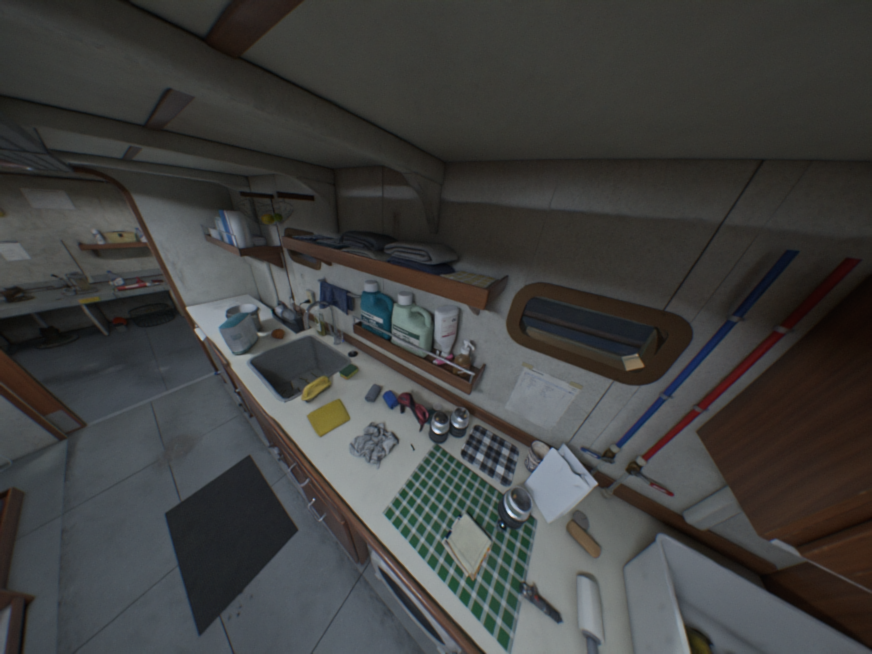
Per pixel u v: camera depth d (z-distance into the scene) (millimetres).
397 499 683
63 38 159
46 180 2119
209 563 1028
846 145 267
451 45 208
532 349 736
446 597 504
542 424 826
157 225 1530
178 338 2684
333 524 927
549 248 604
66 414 1448
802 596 478
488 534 622
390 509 657
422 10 173
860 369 301
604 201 499
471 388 767
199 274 1829
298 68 264
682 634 360
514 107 312
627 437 627
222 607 912
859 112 206
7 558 915
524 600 508
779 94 205
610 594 523
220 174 1374
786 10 131
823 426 319
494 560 570
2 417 1209
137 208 1422
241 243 1460
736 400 473
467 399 1019
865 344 305
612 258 530
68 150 885
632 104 264
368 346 1344
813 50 154
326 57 241
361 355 1364
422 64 240
